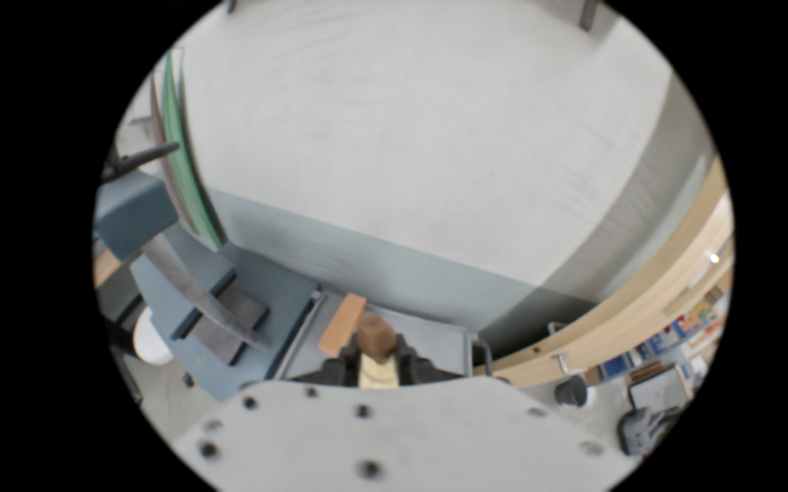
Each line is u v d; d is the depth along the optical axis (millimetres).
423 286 465
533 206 269
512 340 675
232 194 345
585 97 114
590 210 238
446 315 558
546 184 236
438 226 334
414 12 84
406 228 349
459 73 152
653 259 106
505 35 91
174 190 284
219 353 180
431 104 193
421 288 473
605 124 127
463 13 77
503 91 157
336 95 188
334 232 385
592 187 208
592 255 304
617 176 173
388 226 352
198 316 130
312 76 160
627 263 286
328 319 370
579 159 187
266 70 133
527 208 274
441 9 76
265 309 322
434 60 143
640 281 124
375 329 71
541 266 357
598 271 331
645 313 142
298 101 191
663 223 165
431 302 514
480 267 389
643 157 119
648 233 205
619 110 95
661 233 182
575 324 237
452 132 217
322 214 355
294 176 297
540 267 360
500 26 81
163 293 90
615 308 160
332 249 425
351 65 153
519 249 337
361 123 222
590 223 255
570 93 122
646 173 133
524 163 224
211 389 121
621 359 870
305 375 54
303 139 242
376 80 172
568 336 240
